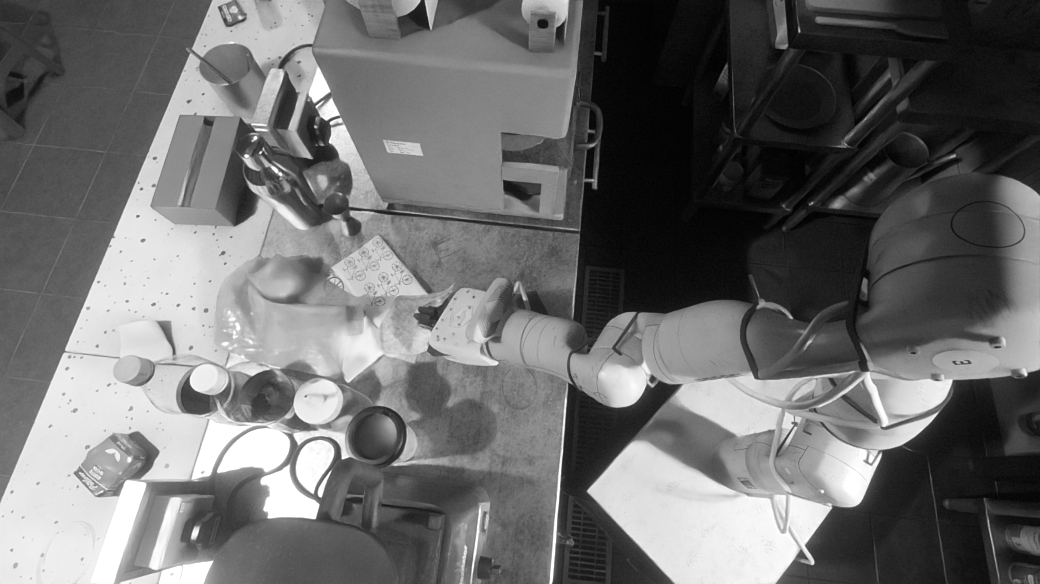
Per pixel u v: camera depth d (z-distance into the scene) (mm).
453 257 951
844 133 1462
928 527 1586
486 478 820
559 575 1541
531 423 849
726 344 418
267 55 1140
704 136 1887
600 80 2174
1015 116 1264
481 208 953
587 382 555
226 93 1012
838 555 1559
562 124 702
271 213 1005
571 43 630
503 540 789
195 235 989
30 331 1801
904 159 1658
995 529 1438
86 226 1941
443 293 894
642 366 545
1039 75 1307
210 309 938
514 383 872
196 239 986
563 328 608
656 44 2118
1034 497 1615
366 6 590
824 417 482
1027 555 1416
